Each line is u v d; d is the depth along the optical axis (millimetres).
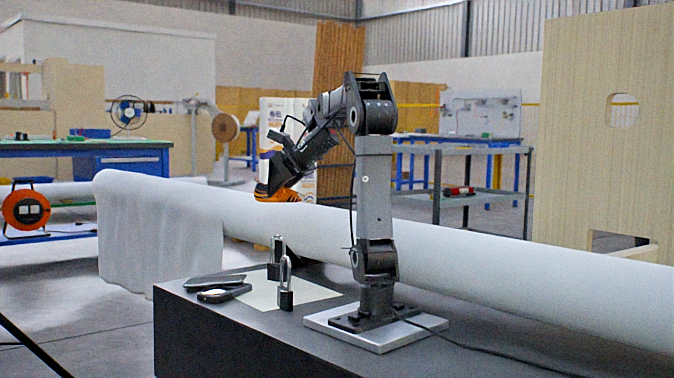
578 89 1512
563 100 1546
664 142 1358
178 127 9100
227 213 1771
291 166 1439
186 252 1955
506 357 1033
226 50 23072
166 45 12597
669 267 979
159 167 4316
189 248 1943
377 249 1140
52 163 8112
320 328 1134
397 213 6527
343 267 1630
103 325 2914
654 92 1369
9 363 2461
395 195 3950
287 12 24684
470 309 1291
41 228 4345
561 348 1080
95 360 2502
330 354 1030
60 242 4752
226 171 8922
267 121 4968
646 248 3110
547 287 1060
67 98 8102
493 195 4336
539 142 1607
